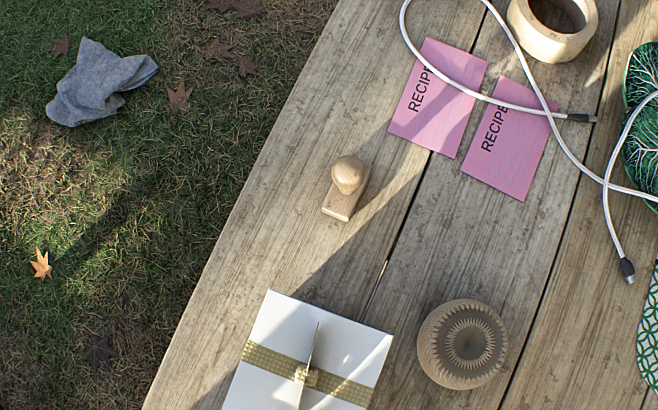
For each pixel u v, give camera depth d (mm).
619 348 569
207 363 569
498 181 610
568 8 653
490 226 601
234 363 569
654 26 665
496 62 647
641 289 584
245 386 484
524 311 580
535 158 616
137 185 1400
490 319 510
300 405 480
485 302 583
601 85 642
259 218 604
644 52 617
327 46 650
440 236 599
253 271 591
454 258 594
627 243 596
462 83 637
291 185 612
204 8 1518
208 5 1521
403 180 613
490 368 501
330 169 616
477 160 615
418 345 534
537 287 586
